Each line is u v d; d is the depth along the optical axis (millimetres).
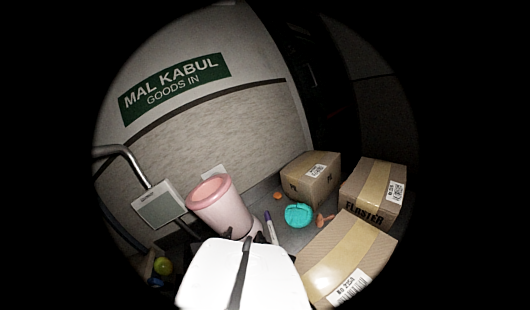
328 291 58
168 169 275
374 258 59
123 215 194
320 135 664
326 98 649
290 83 410
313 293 65
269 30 295
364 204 134
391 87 415
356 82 733
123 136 181
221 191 188
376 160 187
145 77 172
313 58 532
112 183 170
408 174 528
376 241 77
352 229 119
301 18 397
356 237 104
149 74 176
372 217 121
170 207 209
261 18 257
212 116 309
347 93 739
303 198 283
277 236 254
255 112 368
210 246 86
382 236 75
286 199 372
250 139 380
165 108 237
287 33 403
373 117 772
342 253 96
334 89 694
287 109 426
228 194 204
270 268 66
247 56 304
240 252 86
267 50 328
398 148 605
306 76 527
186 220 323
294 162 353
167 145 263
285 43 417
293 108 440
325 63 601
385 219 94
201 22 176
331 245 117
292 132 460
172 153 274
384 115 638
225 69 278
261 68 339
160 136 247
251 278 52
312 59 529
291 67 389
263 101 373
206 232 314
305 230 237
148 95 192
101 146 71
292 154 482
